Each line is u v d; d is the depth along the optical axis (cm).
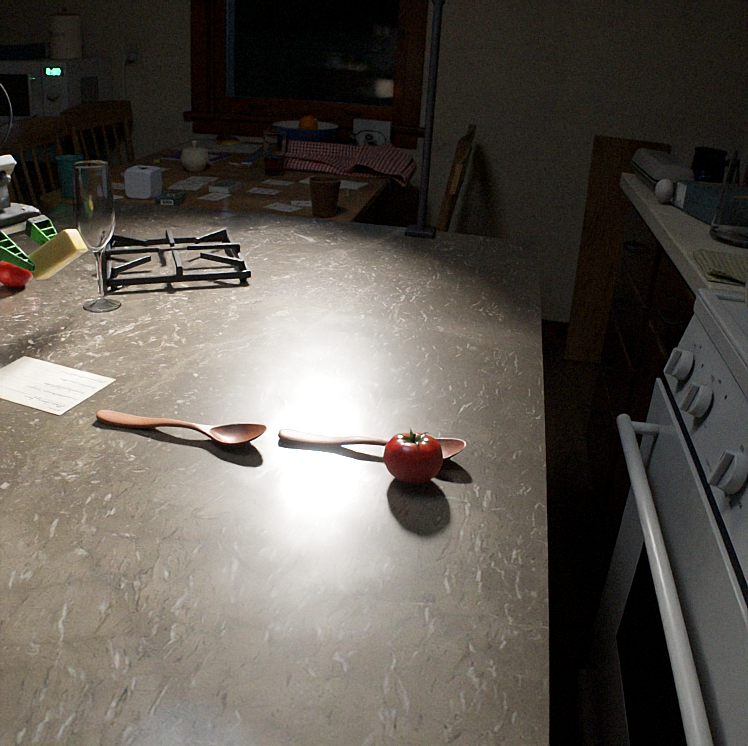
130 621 54.7
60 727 45.3
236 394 89.1
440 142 299.6
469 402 91.1
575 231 306.1
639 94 279.8
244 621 55.8
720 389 92.4
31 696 47.3
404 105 293.9
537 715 49.3
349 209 205.4
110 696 48.1
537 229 308.2
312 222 164.3
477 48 282.2
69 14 271.0
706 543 81.2
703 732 59.4
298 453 78.2
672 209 159.9
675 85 276.1
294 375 94.8
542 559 64.8
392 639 55.2
